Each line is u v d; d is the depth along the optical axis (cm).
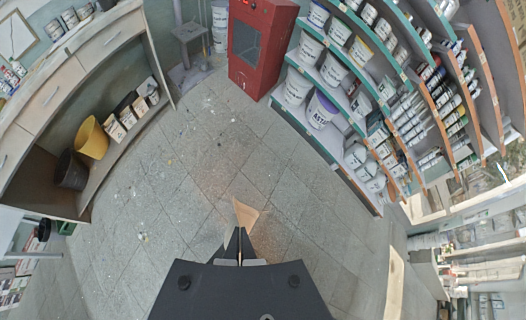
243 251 7.8
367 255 101.1
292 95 118.4
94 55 20.6
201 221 80.1
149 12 61.7
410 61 53.1
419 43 30.9
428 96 38.5
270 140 123.9
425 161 57.0
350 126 127.9
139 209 64.5
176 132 99.0
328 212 110.7
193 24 90.0
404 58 49.3
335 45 74.7
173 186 82.1
